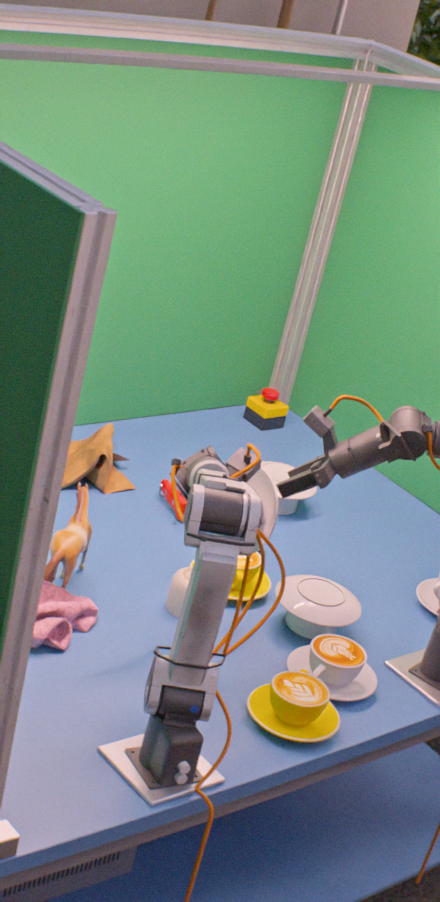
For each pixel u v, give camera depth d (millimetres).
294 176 3074
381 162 3046
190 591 1889
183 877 2551
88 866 2441
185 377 3153
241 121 2904
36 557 1579
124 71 2659
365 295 3127
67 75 2582
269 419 3202
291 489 2284
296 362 3301
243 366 3255
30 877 1863
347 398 2279
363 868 2683
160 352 3069
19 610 1597
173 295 3015
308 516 2882
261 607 2523
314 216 3163
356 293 3147
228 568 1869
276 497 2331
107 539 2614
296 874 2627
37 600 1608
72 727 2087
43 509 1557
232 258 3073
